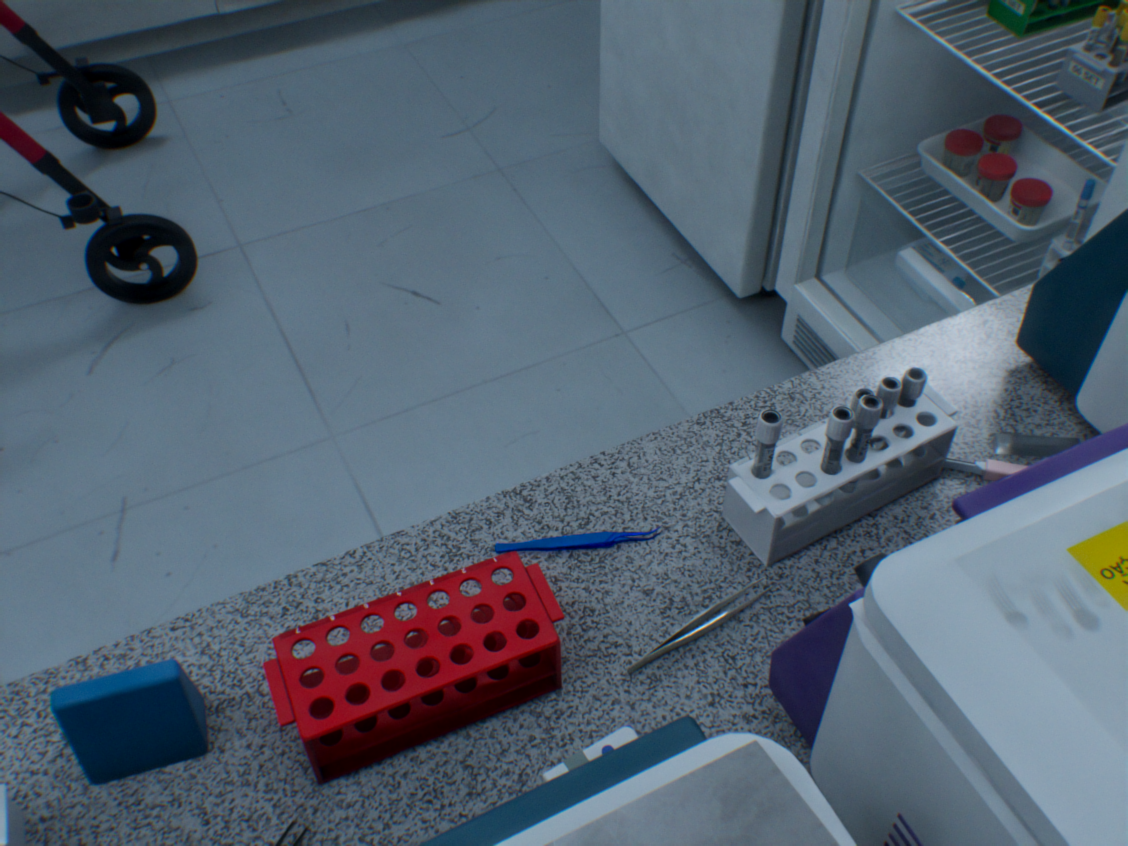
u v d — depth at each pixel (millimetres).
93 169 2629
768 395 918
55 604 1852
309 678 746
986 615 524
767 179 2046
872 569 635
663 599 789
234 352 2234
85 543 1931
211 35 2989
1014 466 852
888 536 824
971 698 508
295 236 2470
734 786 486
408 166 2638
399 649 698
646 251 2432
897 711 559
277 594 794
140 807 695
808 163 1868
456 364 2209
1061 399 913
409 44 2989
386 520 1959
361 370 2200
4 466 2044
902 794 585
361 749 693
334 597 792
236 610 786
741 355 2221
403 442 2077
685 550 817
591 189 2577
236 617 782
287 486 2010
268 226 2493
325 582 801
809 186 1888
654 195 2430
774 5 1810
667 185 2359
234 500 1990
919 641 528
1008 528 556
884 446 849
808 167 1872
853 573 803
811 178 1875
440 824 685
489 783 702
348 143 2698
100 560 1908
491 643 763
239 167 2635
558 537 819
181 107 2796
